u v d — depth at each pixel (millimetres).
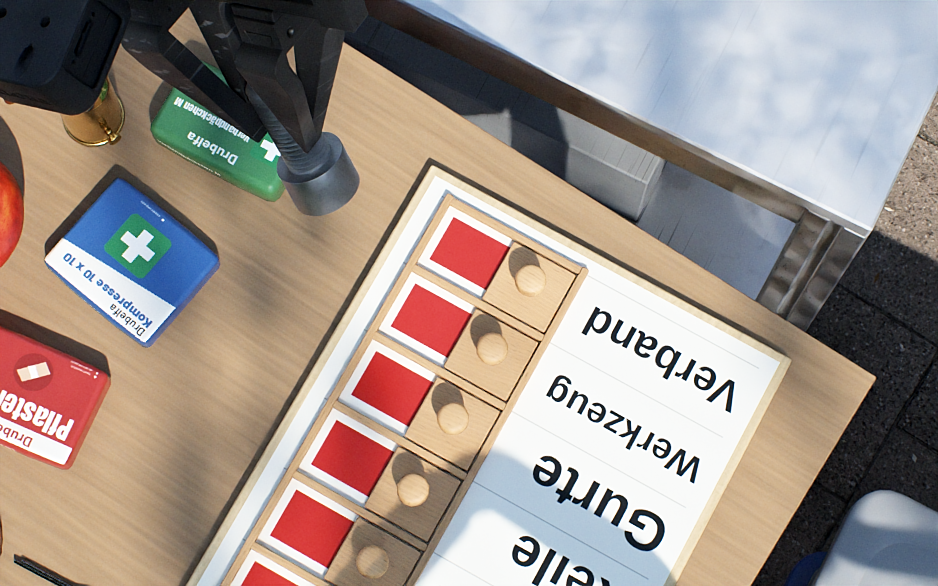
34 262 1087
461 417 1042
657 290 1082
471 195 1093
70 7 724
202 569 1040
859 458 1844
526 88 1331
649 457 1059
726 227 1741
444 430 1042
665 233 1738
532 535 1047
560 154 1677
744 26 1295
